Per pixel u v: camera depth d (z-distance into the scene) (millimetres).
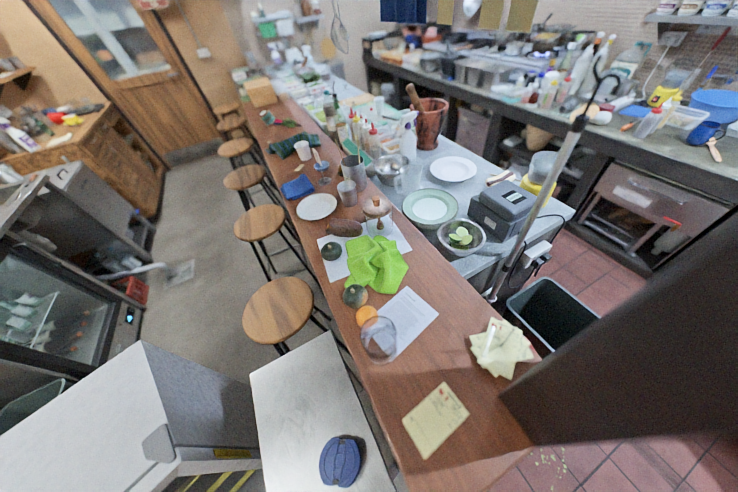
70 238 1880
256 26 2835
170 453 579
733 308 150
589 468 1101
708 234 1312
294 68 2648
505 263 850
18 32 2247
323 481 590
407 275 746
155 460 573
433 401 523
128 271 1981
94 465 586
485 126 2369
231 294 1926
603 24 1916
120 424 639
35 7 2212
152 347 822
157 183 2972
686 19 1442
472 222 858
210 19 2763
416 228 881
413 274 747
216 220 2581
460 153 1297
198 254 2264
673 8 1490
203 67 2977
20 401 1162
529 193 817
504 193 830
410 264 773
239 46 3015
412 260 783
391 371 571
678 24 1610
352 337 634
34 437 637
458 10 2951
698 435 198
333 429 683
